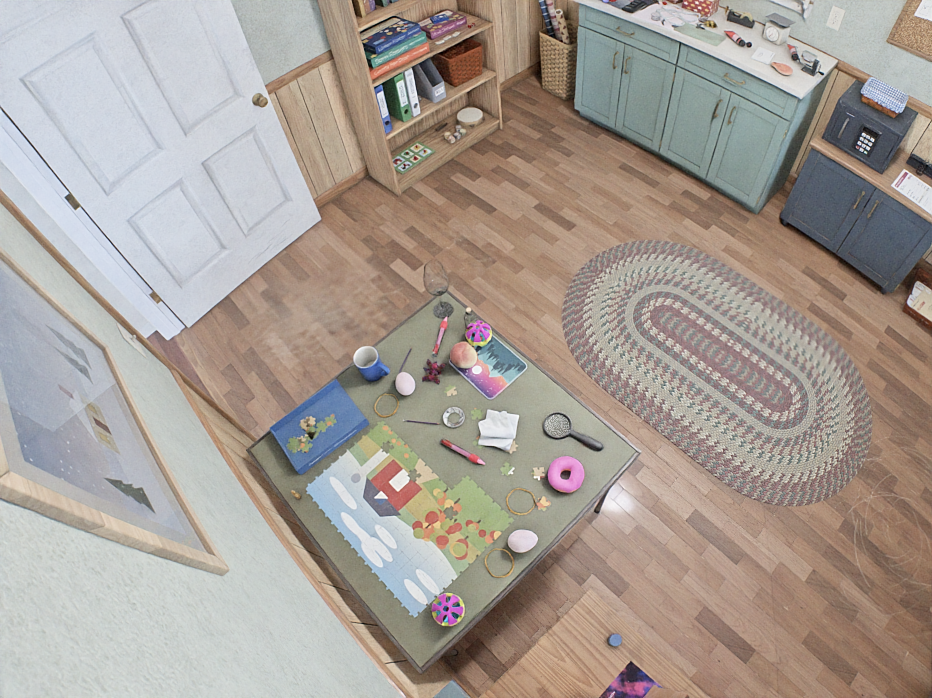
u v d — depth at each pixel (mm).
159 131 2020
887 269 2346
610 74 2893
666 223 2857
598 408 2331
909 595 1733
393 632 1278
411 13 2671
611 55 2786
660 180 3040
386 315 2697
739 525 2000
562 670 1384
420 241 2939
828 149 2234
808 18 2187
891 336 2359
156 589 536
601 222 2897
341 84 2715
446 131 3320
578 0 2630
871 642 1670
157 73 1862
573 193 3033
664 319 2532
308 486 1503
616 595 1920
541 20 3428
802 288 2559
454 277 2783
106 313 1257
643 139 3049
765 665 1703
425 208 3072
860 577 1809
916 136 2132
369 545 1401
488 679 1803
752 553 1934
